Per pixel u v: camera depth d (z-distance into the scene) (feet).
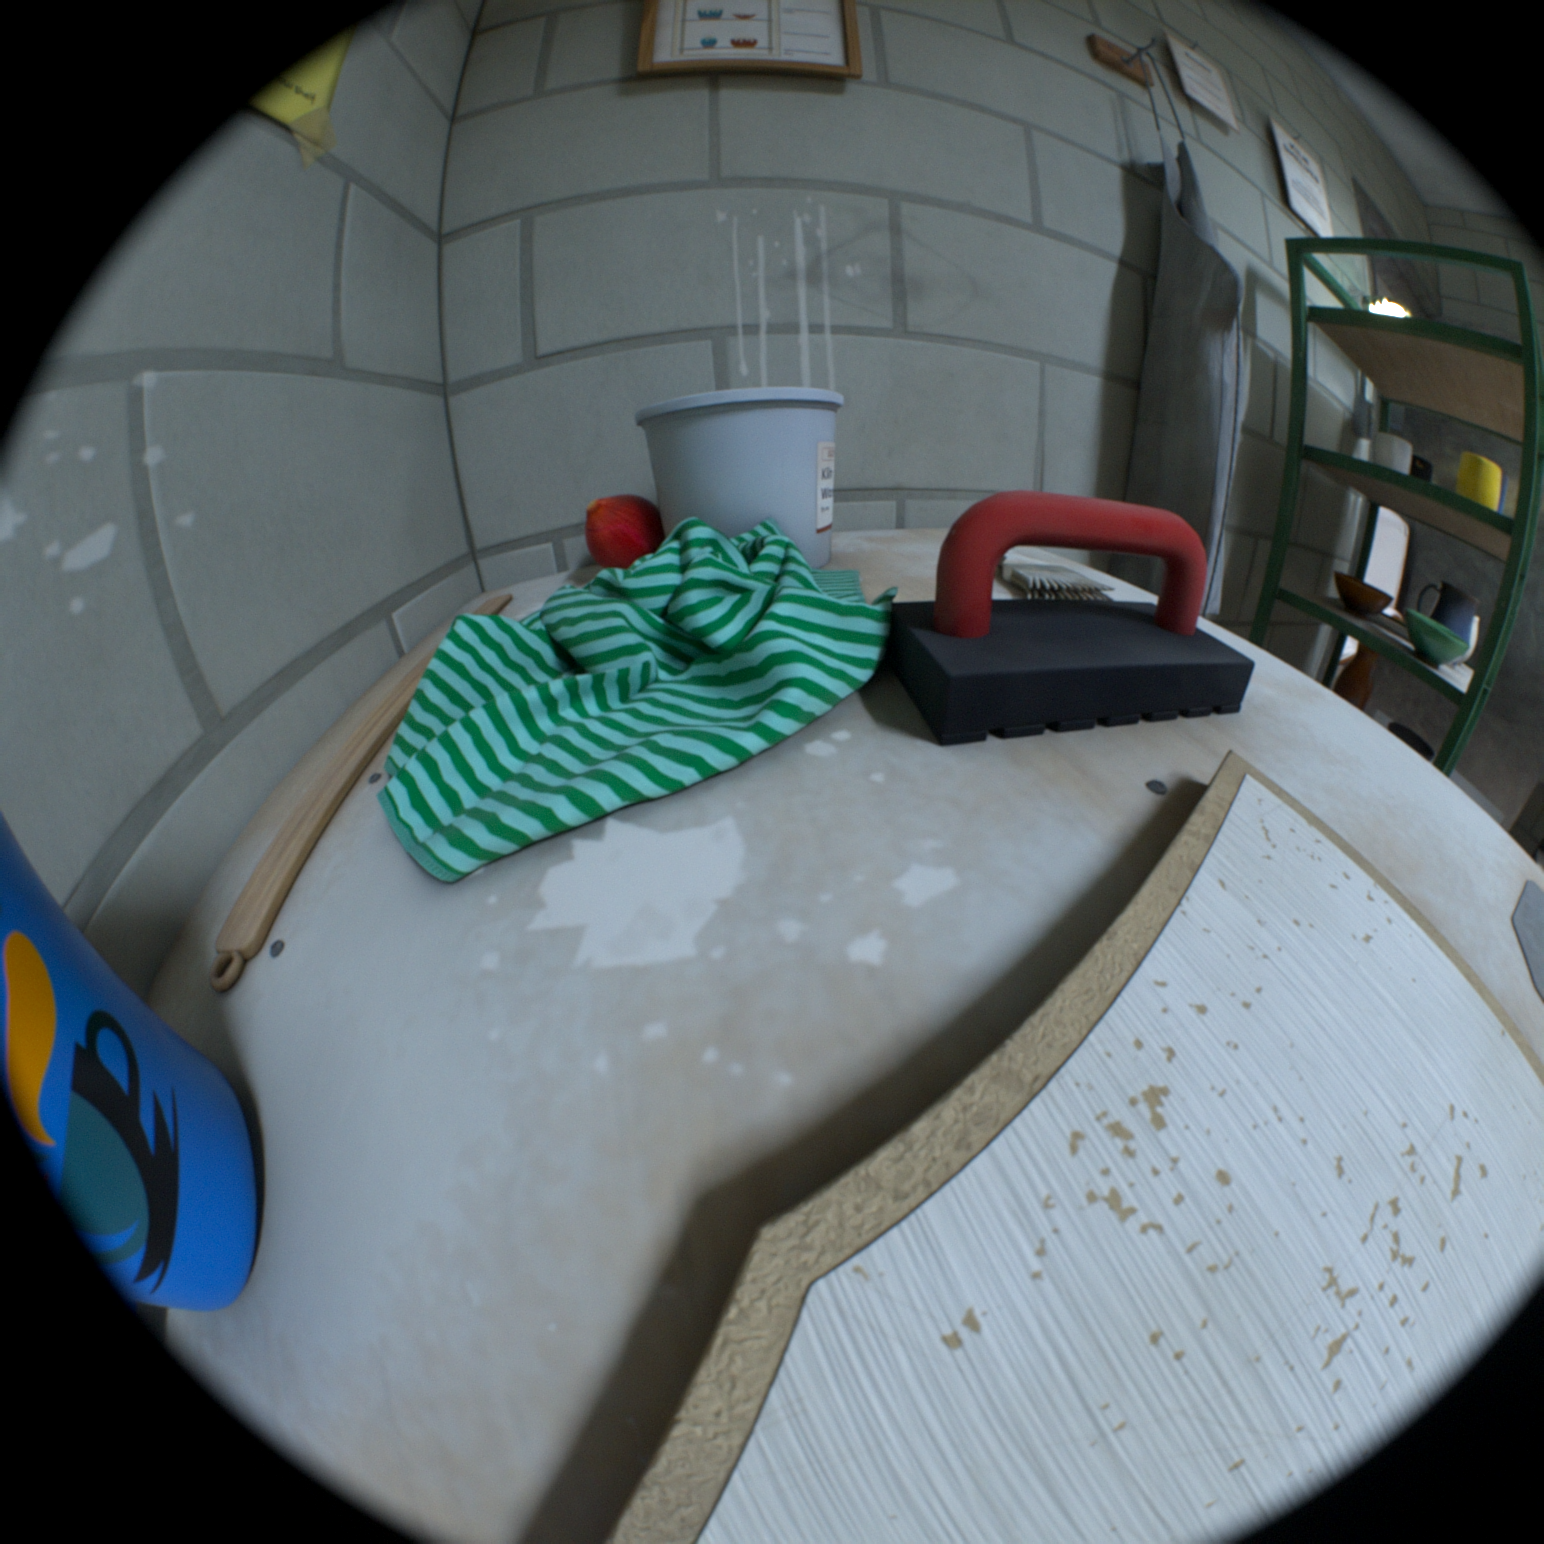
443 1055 0.234
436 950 0.305
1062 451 1.756
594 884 0.370
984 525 0.477
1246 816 0.322
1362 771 0.438
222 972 0.225
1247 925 0.239
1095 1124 0.166
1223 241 1.055
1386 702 3.962
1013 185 0.969
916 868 0.378
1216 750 0.494
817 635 0.577
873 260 1.169
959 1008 0.279
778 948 0.324
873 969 0.307
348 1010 0.243
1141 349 1.491
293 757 0.572
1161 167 0.777
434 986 0.278
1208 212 0.940
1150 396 1.564
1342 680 2.453
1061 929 0.321
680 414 0.870
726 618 0.630
